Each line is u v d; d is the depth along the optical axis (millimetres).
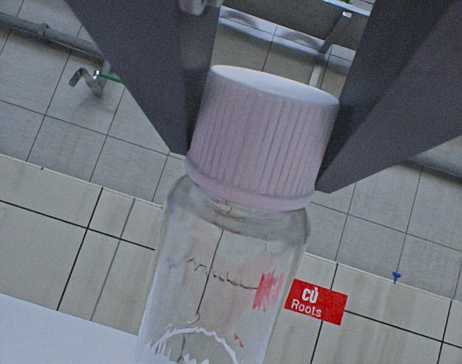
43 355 208
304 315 613
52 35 1175
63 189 609
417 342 621
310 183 90
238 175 83
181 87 75
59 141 1186
